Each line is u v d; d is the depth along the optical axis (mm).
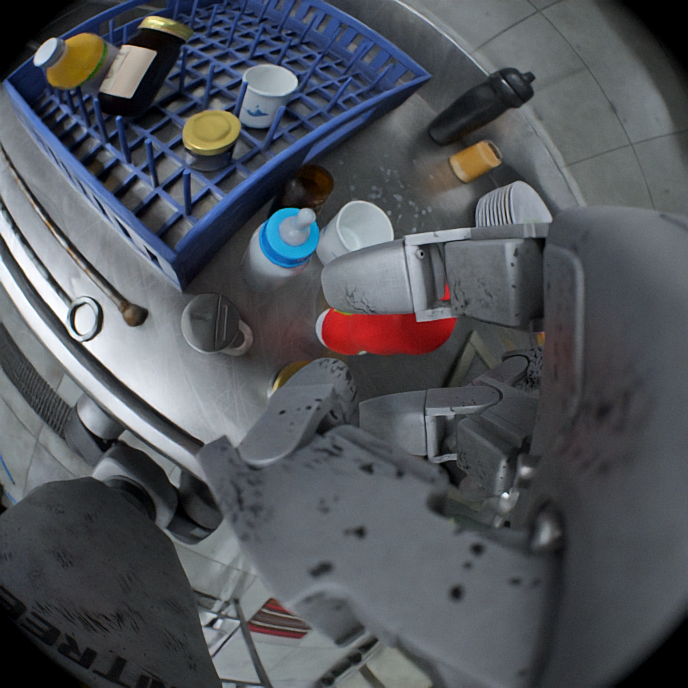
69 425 270
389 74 342
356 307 91
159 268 213
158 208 233
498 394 91
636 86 122
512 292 55
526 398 84
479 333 445
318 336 307
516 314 56
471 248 62
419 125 420
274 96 221
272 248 189
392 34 311
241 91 200
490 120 335
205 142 204
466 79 341
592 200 400
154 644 62
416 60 351
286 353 297
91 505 144
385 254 81
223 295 268
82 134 161
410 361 372
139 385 224
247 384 276
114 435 324
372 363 345
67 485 138
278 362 292
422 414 97
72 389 722
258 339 284
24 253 148
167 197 227
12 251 136
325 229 289
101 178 193
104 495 176
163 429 216
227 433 263
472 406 89
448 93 390
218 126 208
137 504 238
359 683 879
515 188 392
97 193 130
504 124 384
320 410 55
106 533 131
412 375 373
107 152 193
